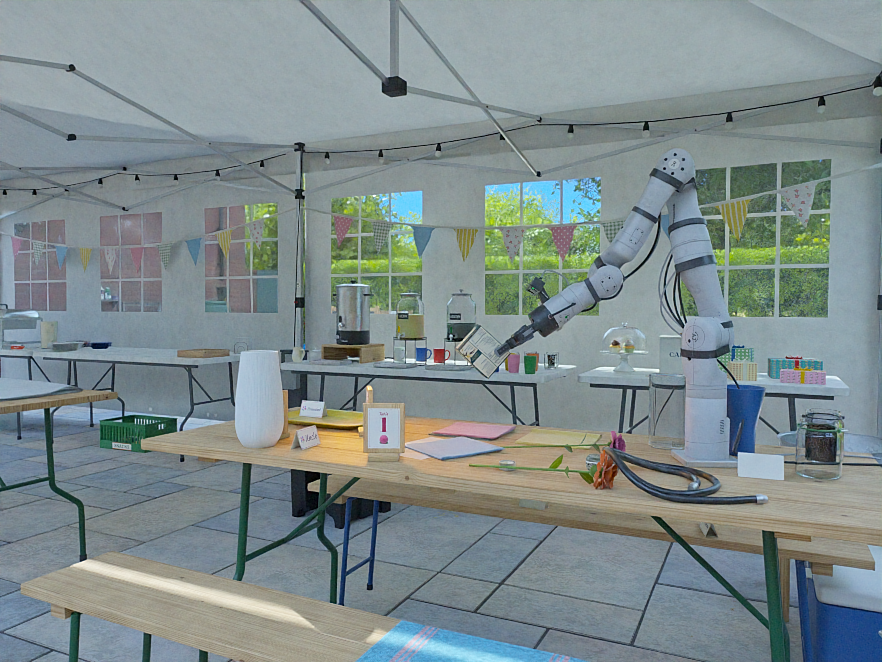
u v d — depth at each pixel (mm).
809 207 3899
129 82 4878
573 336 4599
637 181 4371
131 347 6408
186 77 4707
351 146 5294
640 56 3880
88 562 1737
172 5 4076
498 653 1279
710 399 1572
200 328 6027
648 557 3047
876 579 1951
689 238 1621
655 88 4165
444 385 5018
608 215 4463
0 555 3039
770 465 1465
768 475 1461
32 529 3395
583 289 1683
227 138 5494
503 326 4788
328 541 2317
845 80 3867
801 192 3915
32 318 6039
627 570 2895
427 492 2411
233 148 5714
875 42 3445
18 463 4825
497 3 3651
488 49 3990
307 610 1467
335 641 1331
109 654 2177
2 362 7258
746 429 1666
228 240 5765
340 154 5343
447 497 2348
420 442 1840
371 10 3839
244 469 1900
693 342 1589
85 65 4784
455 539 3275
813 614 2046
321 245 5445
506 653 1279
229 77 4624
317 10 2321
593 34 3762
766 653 2201
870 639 1862
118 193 6417
